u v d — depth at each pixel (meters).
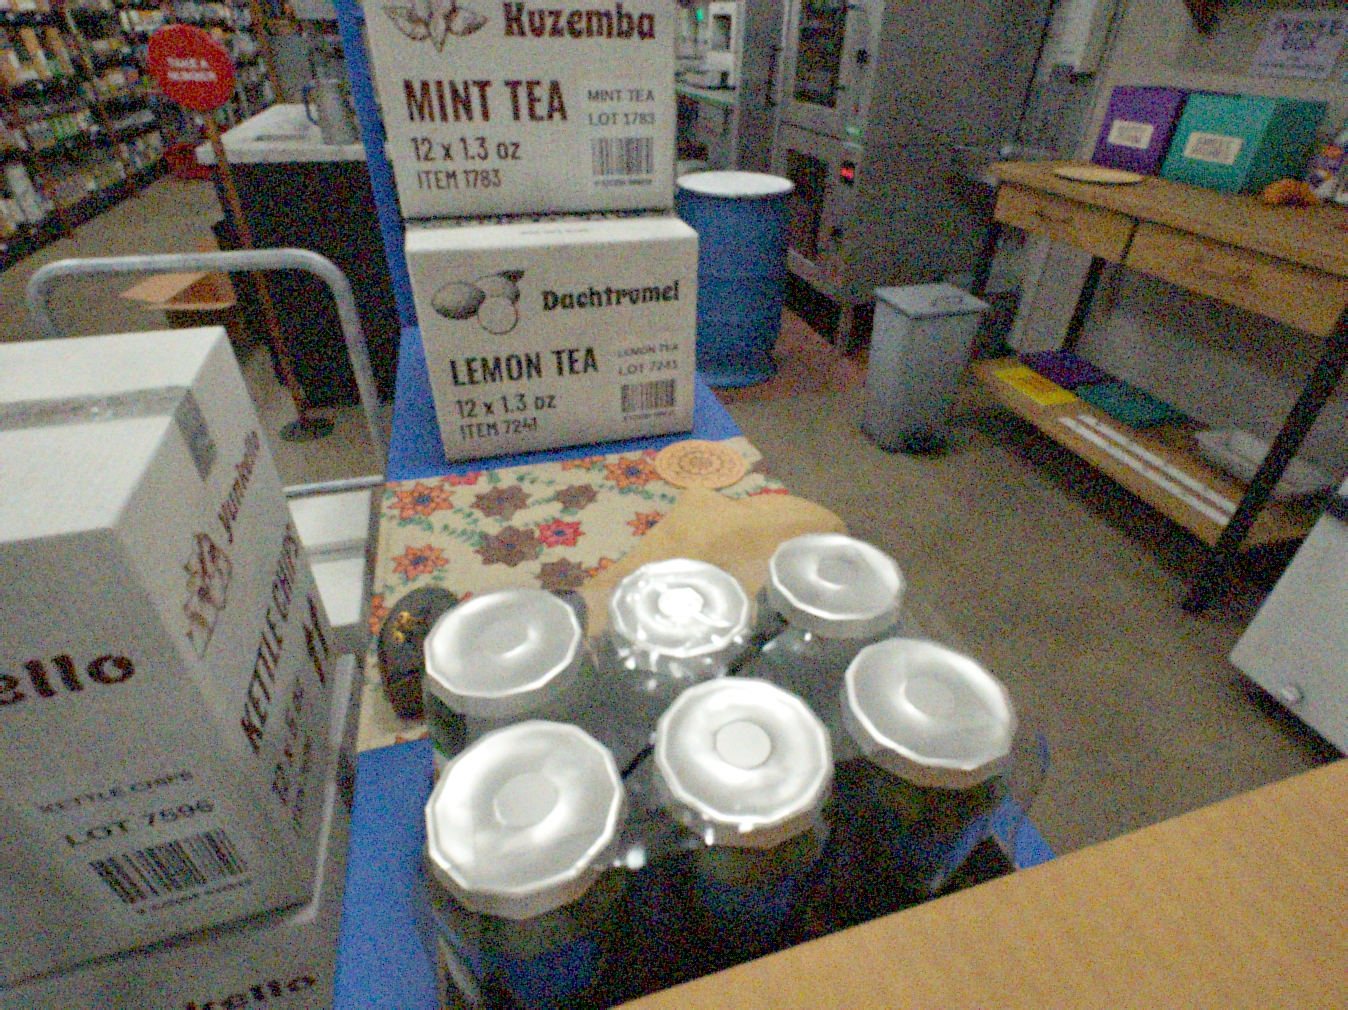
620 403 0.781
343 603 0.930
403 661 0.468
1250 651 1.533
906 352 2.277
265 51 3.172
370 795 0.437
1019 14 2.593
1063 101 2.641
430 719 0.348
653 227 0.720
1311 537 1.384
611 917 0.283
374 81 2.890
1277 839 0.151
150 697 0.451
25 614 0.396
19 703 0.424
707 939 0.316
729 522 0.606
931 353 2.298
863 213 2.851
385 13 0.615
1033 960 0.131
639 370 0.765
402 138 0.669
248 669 0.549
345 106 2.255
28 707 0.428
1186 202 1.776
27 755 0.445
